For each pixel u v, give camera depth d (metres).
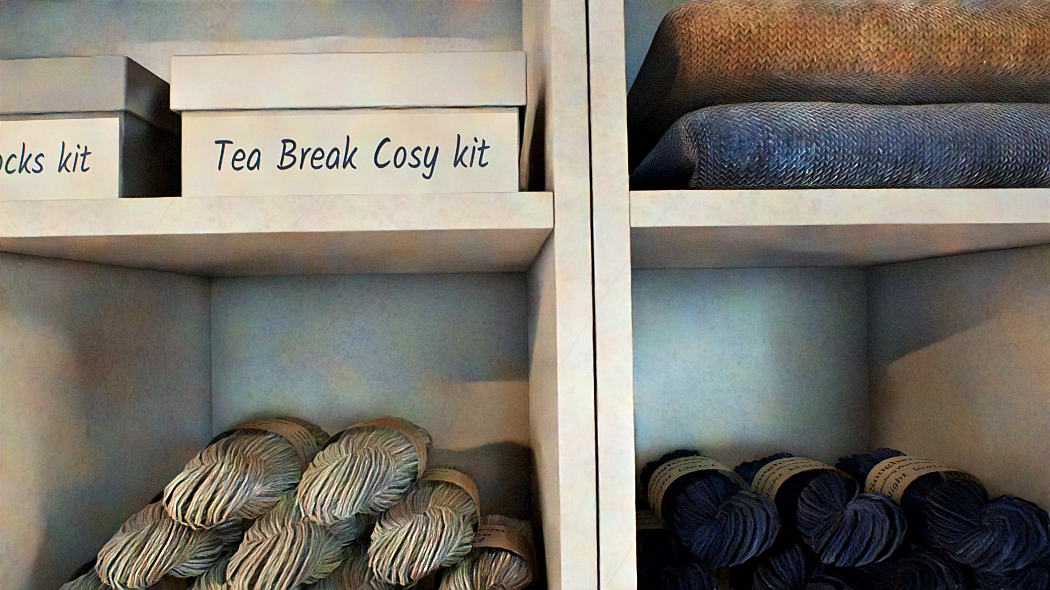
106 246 0.414
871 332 0.766
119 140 0.407
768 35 0.395
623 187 0.371
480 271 0.739
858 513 0.454
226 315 0.746
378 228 0.365
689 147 0.407
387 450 0.458
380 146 0.415
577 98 0.371
